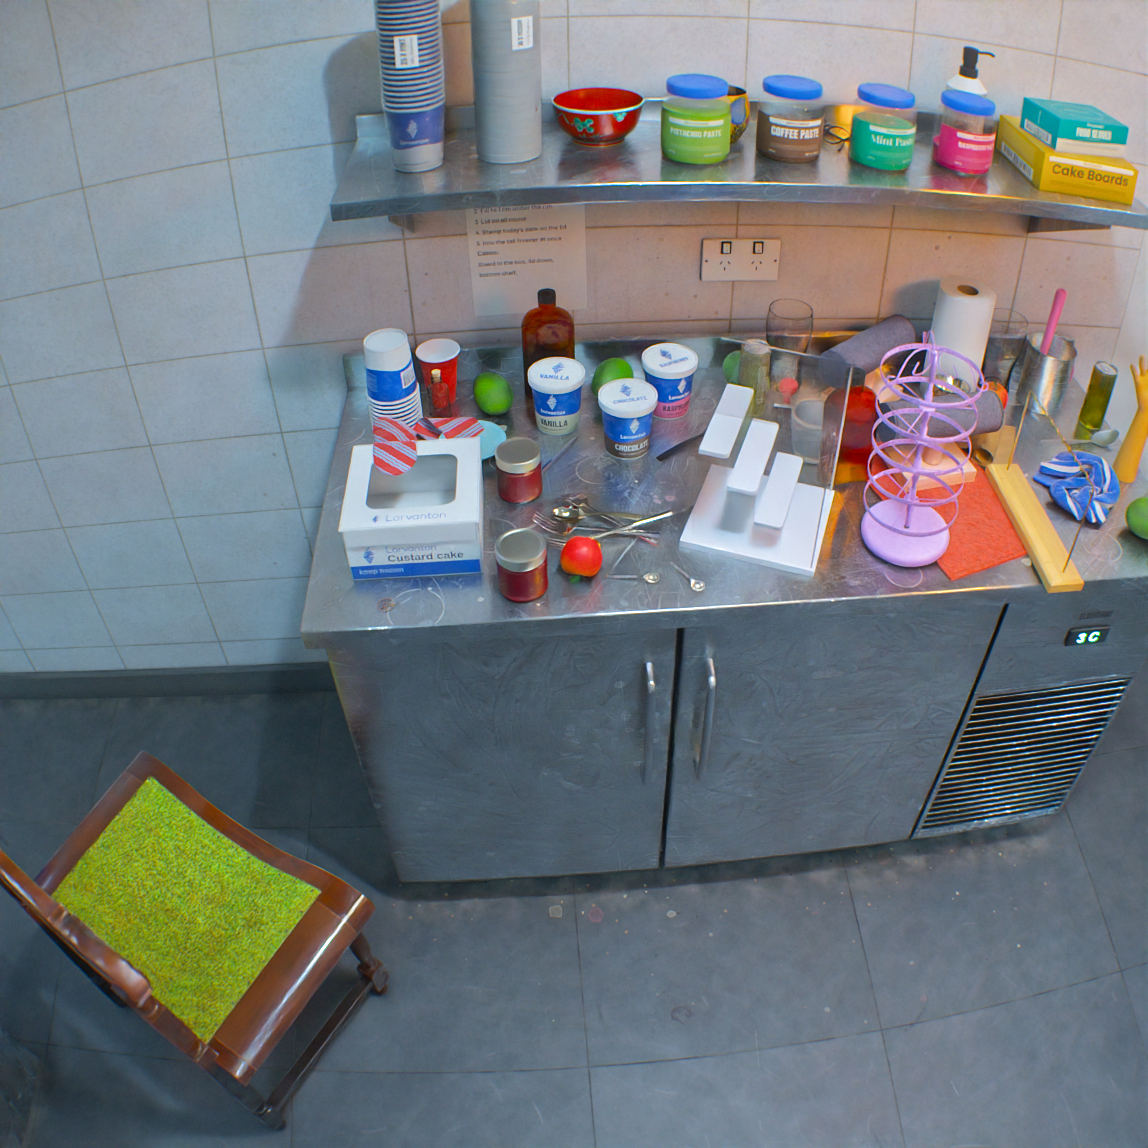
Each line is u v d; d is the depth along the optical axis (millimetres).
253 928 1532
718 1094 1731
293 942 1505
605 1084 1752
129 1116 1616
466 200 1336
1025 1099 1661
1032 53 1488
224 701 2443
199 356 1801
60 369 1770
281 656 2392
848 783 1829
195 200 1579
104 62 1359
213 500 2044
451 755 1659
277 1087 1622
